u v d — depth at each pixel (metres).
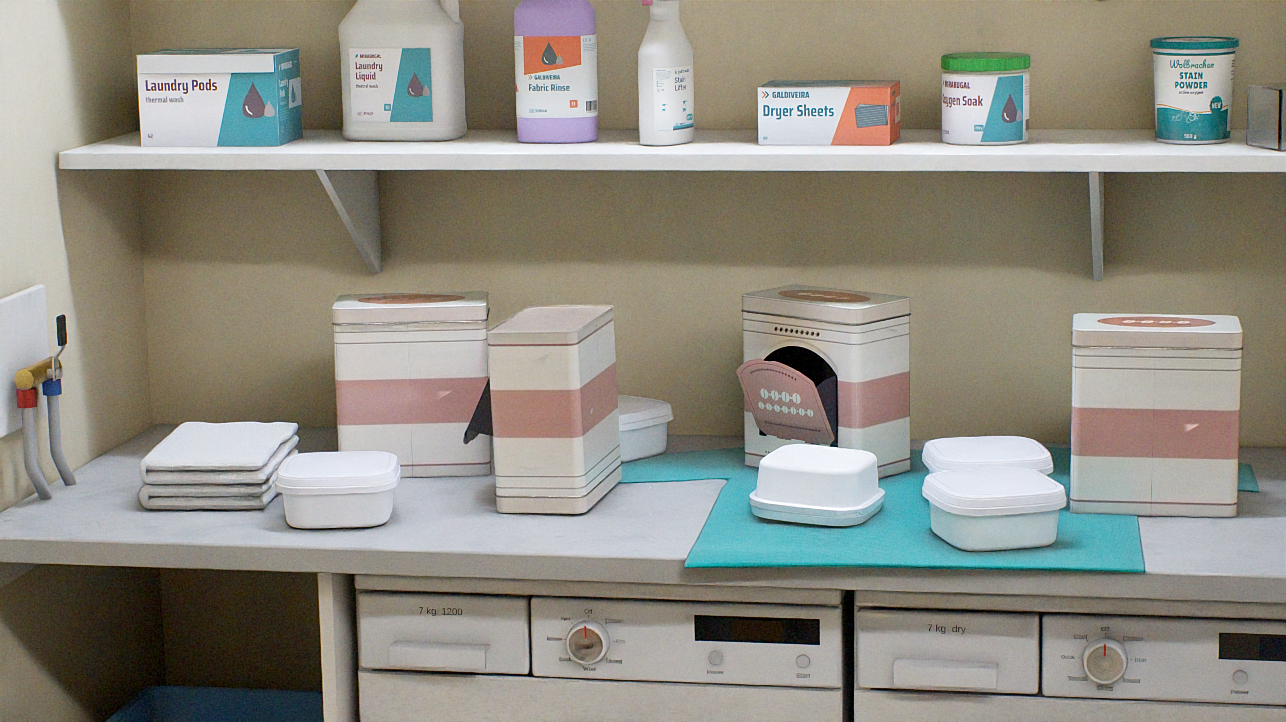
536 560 3.210
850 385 3.484
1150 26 3.618
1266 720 3.171
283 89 3.662
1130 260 3.680
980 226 3.710
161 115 3.662
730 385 3.818
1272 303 3.654
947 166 3.403
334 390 3.931
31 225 3.565
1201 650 3.166
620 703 3.319
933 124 3.696
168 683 4.067
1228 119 3.456
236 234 3.916
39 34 3.580
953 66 3.478
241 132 3.649
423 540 3.278
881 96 3.491
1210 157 3.339
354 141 3.688
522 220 3.831
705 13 3.728
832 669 3.255
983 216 3.707
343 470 3.339
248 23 3.854
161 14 3.876
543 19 3.576
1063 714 3.216
